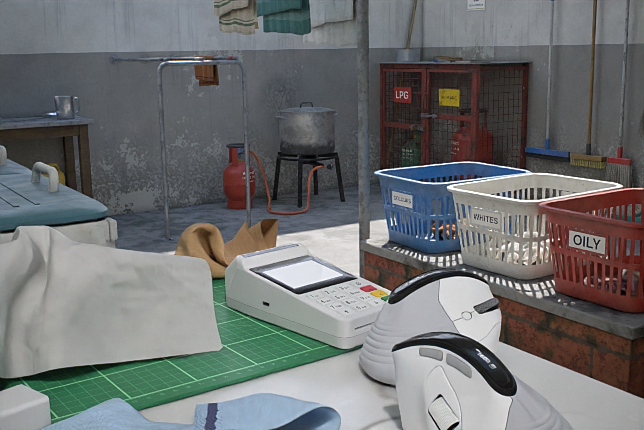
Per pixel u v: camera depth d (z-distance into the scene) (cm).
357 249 453.5
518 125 600.3
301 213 556.4
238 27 364.7
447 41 654.6
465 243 297.5
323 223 523.3
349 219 534.3
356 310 64.8
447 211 359.7
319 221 529.6
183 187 586.0
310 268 72.8
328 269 72.9
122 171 559.9
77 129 496.9
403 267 322.0
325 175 649.6
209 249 87.3
